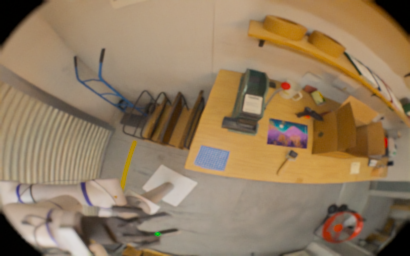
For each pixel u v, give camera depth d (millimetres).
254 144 631
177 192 1329
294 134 646
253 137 642
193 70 858
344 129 394
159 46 620
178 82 1064
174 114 1306
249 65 695
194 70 856
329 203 1189
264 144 631
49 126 591
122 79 1106
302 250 821
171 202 1283
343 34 205
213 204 1295
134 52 679
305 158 603
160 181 1368
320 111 697
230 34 472
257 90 707
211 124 663
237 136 644
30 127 383
